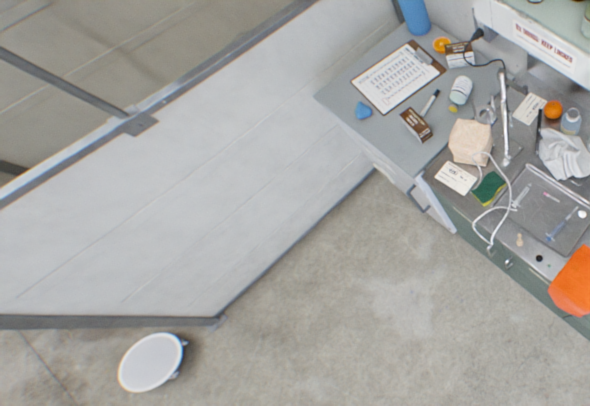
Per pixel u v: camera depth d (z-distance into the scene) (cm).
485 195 114.3
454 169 120.2
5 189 99.1
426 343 184.9
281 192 168.9
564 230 112.6
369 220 208.3
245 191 152.8
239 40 117.8
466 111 130.5
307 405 175.0
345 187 204.8
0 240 104.0
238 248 169.5
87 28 175.3
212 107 122.2
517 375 179.7
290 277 196.7
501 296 193.3
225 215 152.5
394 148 125.2
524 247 111.0
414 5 130.0
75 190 109.0
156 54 198.6
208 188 139.0
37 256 112.7
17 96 172.6
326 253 201.4
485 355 182.9
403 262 199.7
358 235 205.1
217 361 182.1
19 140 181.8
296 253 201.4
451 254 201.3
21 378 180.6
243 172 146.4
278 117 143.0
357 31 147.8
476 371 180.3
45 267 116.0
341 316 189.5
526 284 161.9
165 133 116.5
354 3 139.2
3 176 177.7
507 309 191.0
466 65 137.6
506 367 181.0
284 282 195.7
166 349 175.7
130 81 197.6
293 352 183.3
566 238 111.7
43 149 189.9
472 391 177.1
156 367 173.1
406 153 124.5
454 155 118.0
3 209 100.4
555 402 175.4
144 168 118.3
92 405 176.2
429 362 181.7
